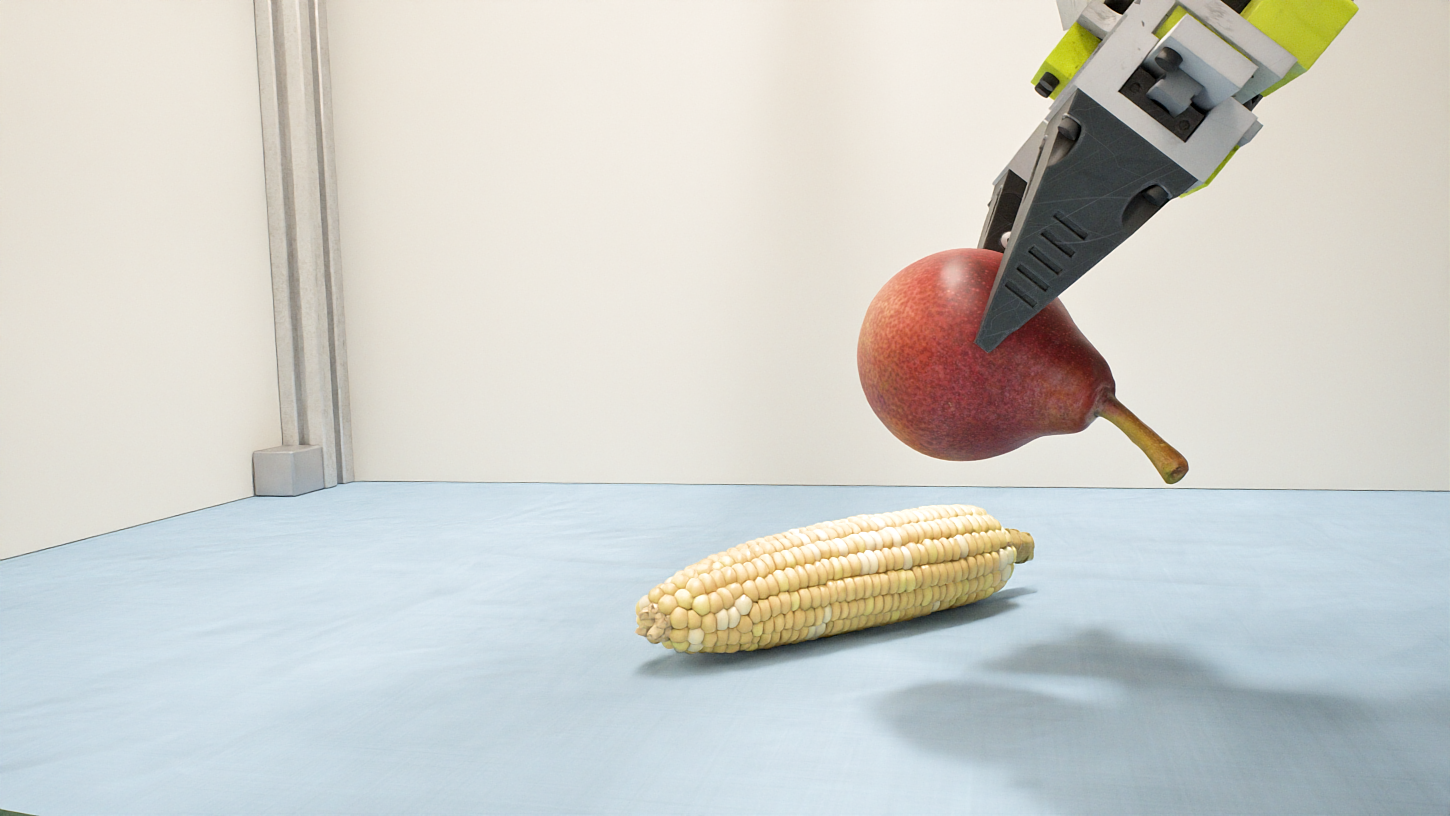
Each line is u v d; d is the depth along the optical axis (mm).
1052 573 547
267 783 324
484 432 905
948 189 799
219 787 322
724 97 832
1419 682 379
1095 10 328
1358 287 741
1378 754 321
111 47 736
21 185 668
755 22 821
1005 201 394
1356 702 362
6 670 440
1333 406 751
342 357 921
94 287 721
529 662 430
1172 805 292
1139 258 772
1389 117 727
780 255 833
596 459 883
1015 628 456
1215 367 767
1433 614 459
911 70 797
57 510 692
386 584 565
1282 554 573
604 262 867
